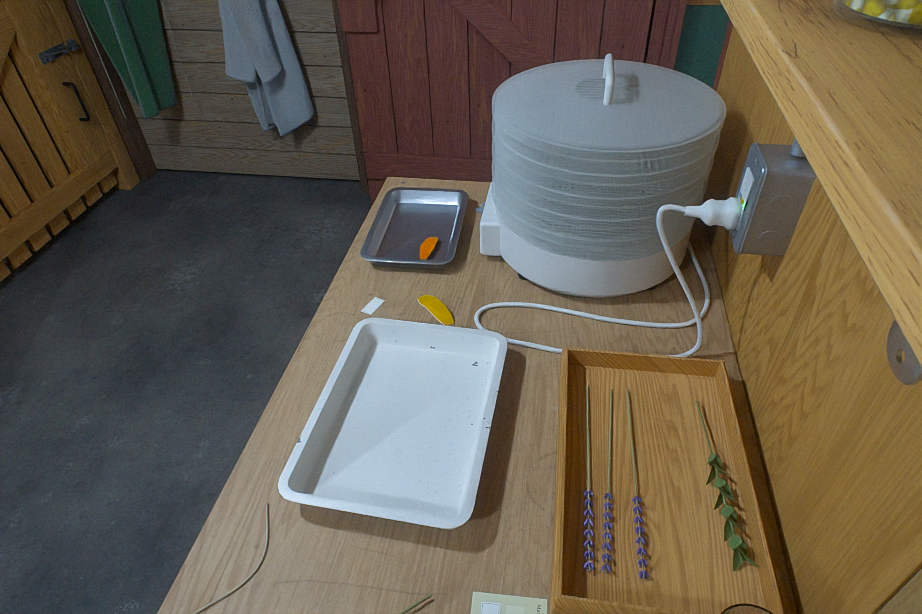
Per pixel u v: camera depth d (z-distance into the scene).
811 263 0.622
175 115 2.931
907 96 0.223
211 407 1.943
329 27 2.527
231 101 2.830
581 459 0.708
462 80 2.334
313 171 3.006
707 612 0.575
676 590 0.591
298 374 0.838
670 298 0.933
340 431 0.759
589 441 0.727
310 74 2.677
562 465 0.666
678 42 2.120
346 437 0.752
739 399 0.779
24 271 2.541
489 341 0.837
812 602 0.555
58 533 1.626
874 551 0.462
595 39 2.139
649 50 2.153
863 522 0.481
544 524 0.657
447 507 0.674
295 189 2.989
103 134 2.823
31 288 2.450
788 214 0.662
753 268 0.802
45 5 2.455
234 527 0.666
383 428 0.760
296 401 0.801
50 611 1.470
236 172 3.089
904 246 0.158
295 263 2.520
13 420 1.929
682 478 0.685
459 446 0.736
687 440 0.724
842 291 0.550
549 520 0.660
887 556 0.445
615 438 0.729
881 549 0.453
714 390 0.781
